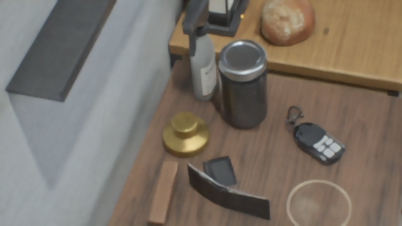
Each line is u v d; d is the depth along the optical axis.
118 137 1.206
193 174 1.132
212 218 1.129
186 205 1.147
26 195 0.918
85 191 1.108
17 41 0.826
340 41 1.341
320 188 1.150
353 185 1.149
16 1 0.808
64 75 0.824
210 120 1.247
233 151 1.205
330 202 1.133
